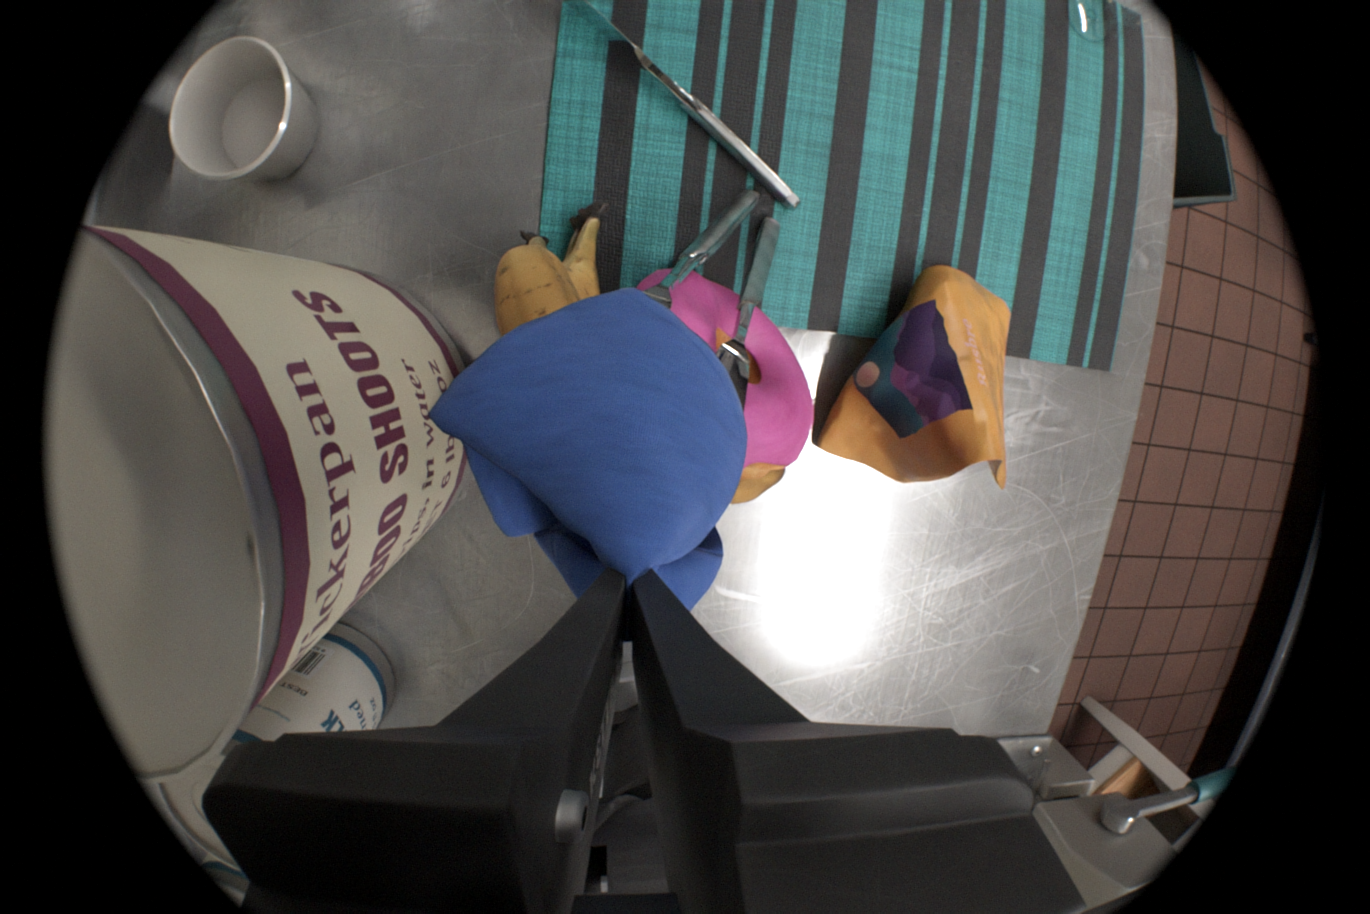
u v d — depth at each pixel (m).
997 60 0.267
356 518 0.161
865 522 0.314
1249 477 1.368
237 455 0.109
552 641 0.085
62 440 0.106
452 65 0.251
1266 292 1.262
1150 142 0.283
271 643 0.125
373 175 0.258
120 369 0.104
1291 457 1.374
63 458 0.106
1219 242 1.224
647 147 0.264
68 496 0.108
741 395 0.196
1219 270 1.238
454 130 0.257
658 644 0.086
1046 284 0.293
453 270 0.270
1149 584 1.400
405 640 0.307
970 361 0.241
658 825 0.089
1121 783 1.218
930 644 0.334
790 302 0.284
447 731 0.057
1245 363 1.296
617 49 0.253
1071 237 0.288
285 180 0.254
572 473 0.125
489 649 0.312
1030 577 0.331
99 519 0.110
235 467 0.108
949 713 0.346
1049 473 0.318
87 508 0.109
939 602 0.329
